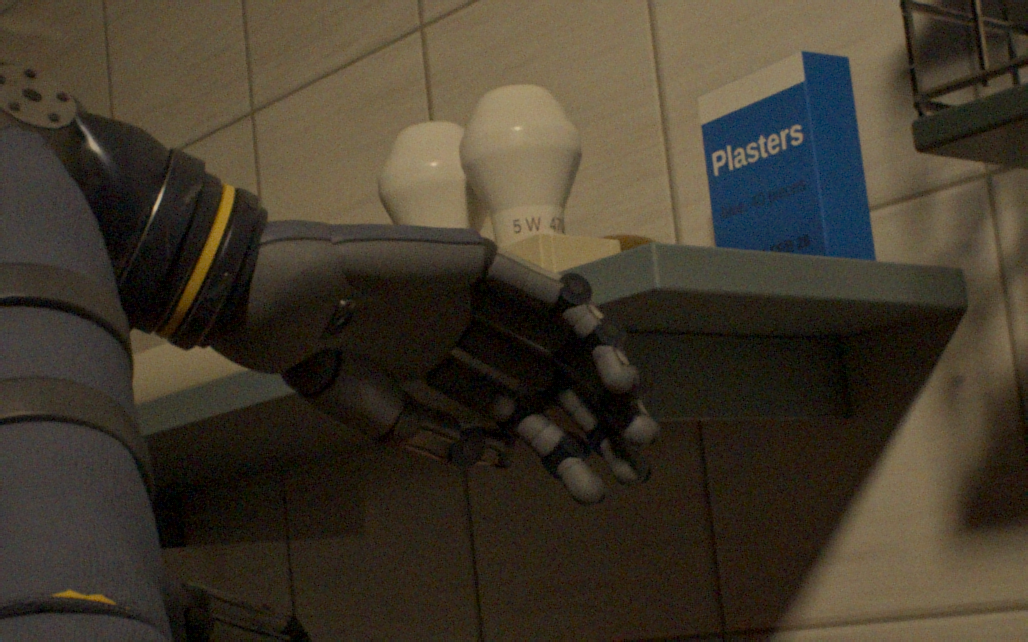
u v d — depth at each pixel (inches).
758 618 37.50
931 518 34.35
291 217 50.46
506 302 26.84
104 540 18.77
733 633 38.00
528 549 42.84
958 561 33.88
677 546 39.25
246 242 24.24
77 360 20.47
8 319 20.58
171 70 55.42
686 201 39.25
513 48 43.59
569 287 26.38
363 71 48.08
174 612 30.94
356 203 48.20
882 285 32.14
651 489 39.87
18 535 18.42
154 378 40.26
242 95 52.44
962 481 33.85
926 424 34.48
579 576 41.52
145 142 23.98
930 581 34.34
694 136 39.11
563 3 42.30
